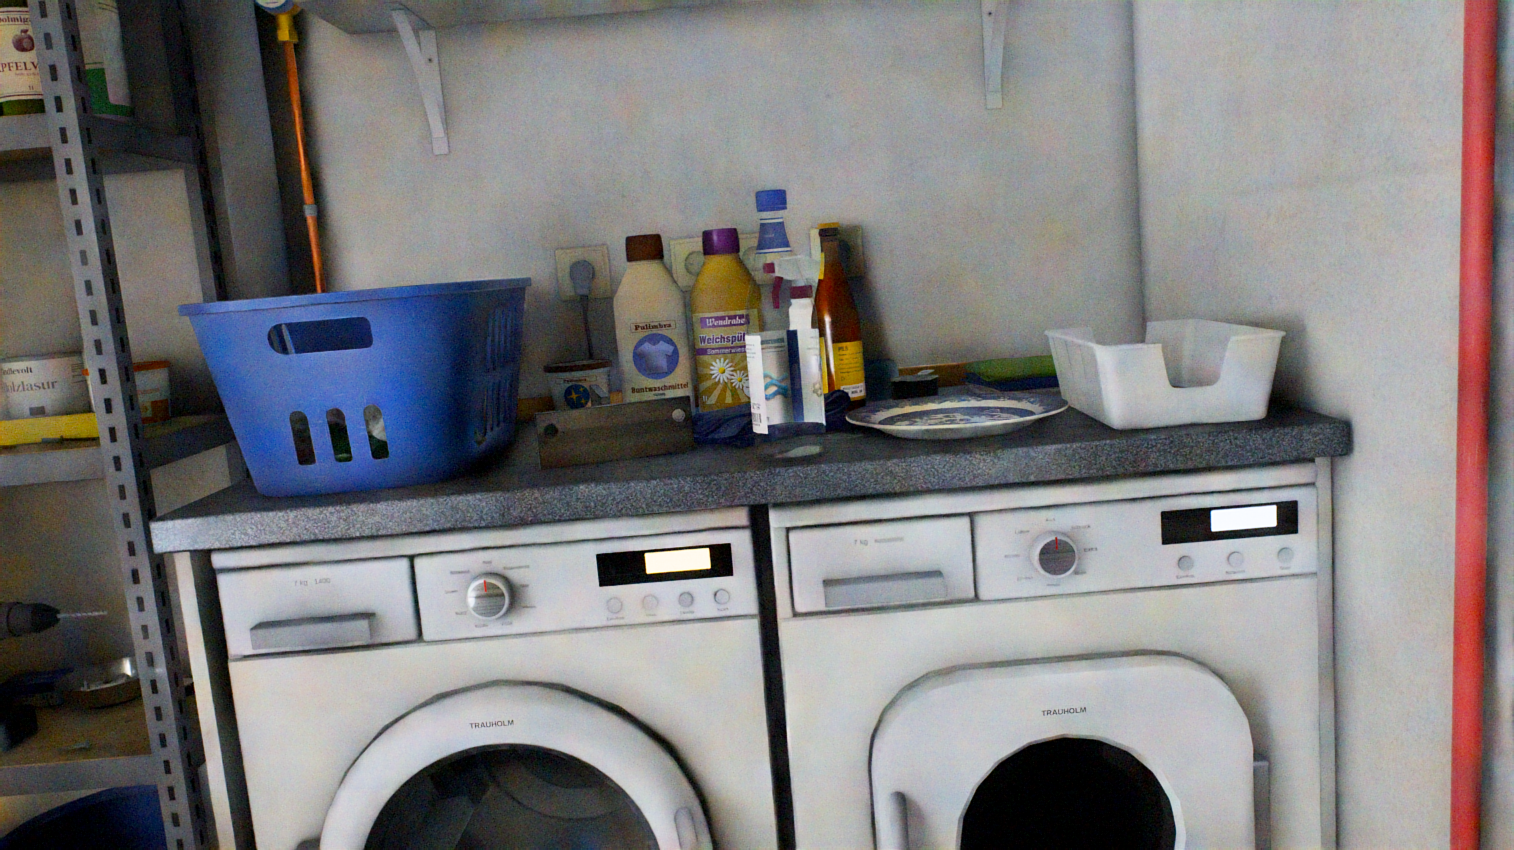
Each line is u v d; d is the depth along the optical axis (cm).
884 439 132.2
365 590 126.8
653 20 174.9
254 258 169.9
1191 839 125.8
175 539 120.1
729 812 131.3
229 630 127.2
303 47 174.9
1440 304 103.2
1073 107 177.5
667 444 134.6
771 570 187.2
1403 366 109.9
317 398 123.1
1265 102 134.0
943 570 125.2
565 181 178.1
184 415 182.5
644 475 121.8
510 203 178.5
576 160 177.7
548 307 180.8
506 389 149.1
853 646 126.7
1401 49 105.9
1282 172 131.2
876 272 180.7
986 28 175.4
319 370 122.2
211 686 126.8
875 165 178.4
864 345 182.3
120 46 166.4
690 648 128.5
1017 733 123.9
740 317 163.3
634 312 162.0
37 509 184.3
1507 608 97.3
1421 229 105.1
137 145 157.0
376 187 177.9
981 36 175.9
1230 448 120.1
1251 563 125.5
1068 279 181.2
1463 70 92.1
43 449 150.7
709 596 127.3
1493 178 92.0
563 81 176.0
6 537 184.9
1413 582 111.3
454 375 125.8
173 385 181.8
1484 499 95.5
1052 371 154.1
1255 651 127.3
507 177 178.0
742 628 128.3
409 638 127.6
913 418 141.7
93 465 149.1
